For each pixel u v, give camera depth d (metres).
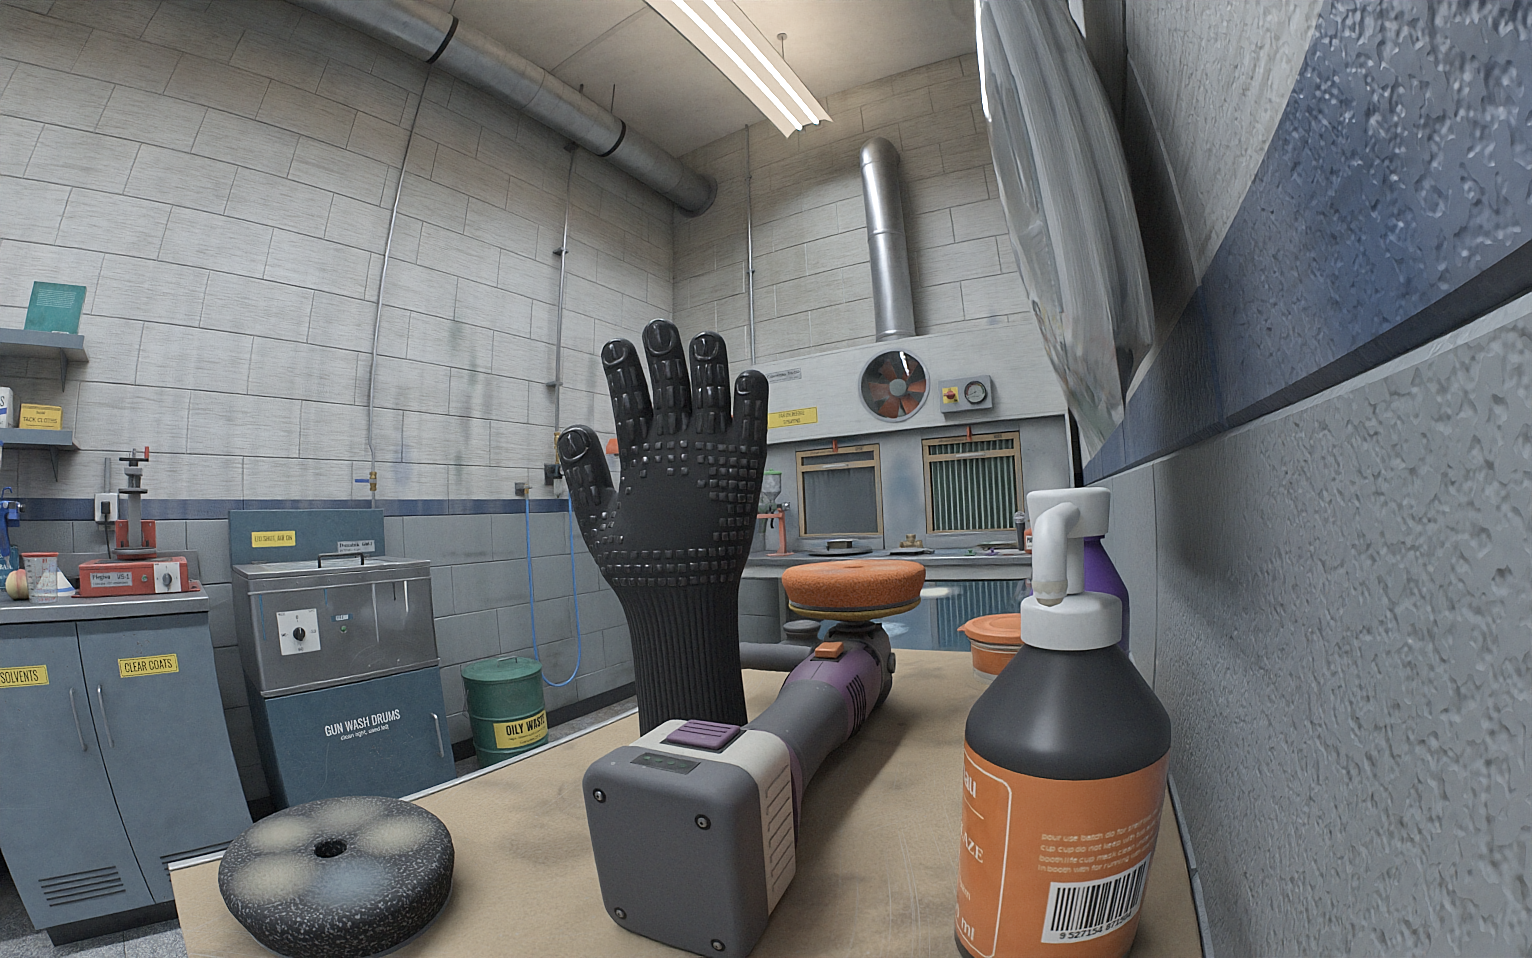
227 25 0.959
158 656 0.751
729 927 0.178
